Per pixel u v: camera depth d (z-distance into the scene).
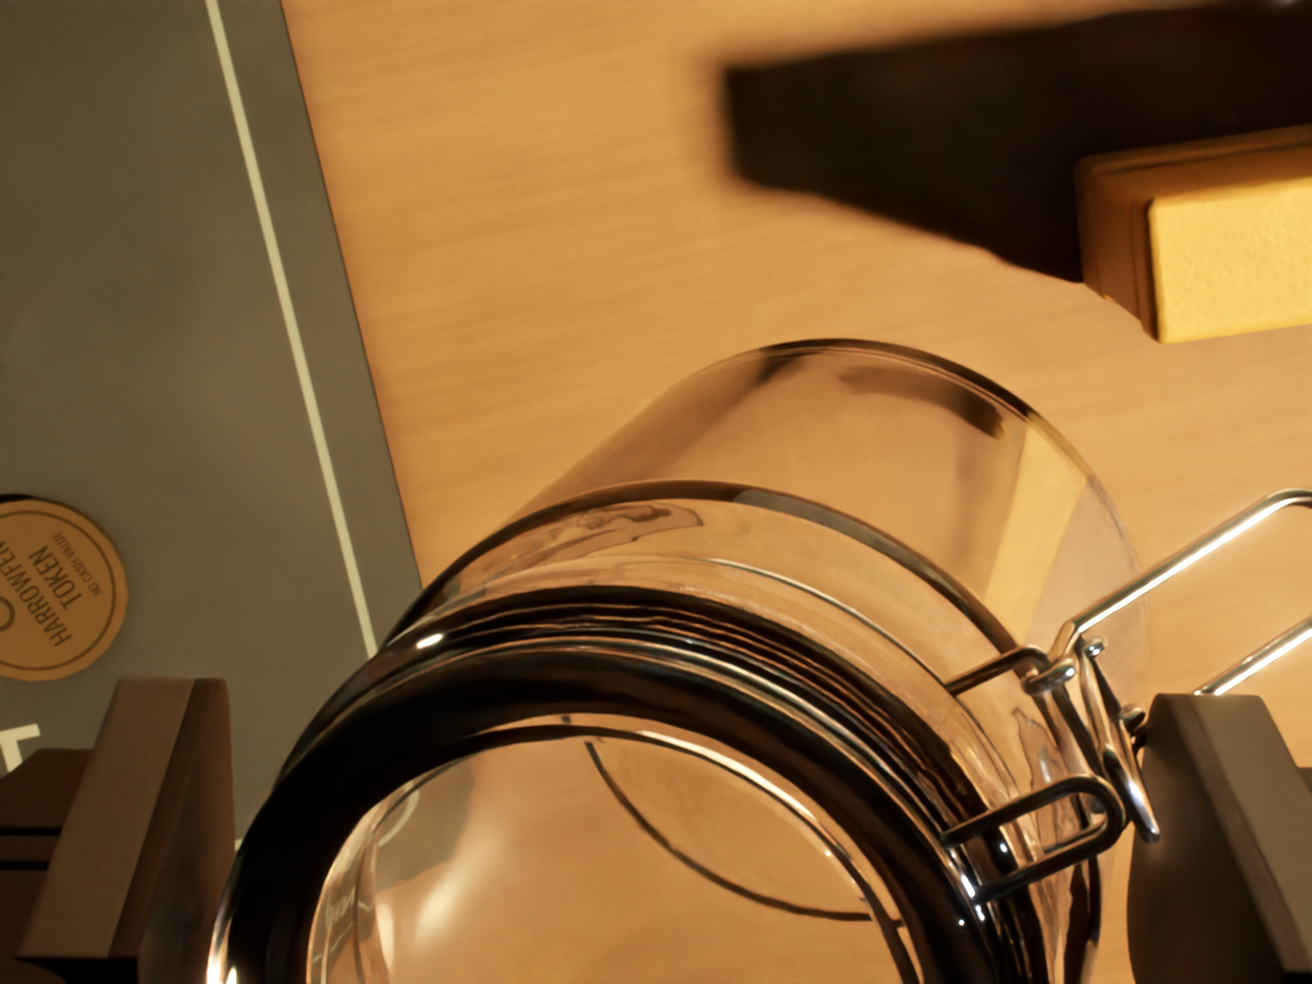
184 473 0.343
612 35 0.334
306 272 0.337
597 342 0.344
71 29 0.328
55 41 0.328
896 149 0.340
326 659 0.350
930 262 0.344
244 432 0.342
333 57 0.333
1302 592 0.358
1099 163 0.331
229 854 0.179
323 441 0.342
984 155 0.341
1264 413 0.351
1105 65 0.338
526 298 0.342
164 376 0.339
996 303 0.345
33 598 0.344
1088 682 0.168
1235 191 0.301
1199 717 0.171
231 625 0.348
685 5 0.334
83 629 0.345
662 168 0.339
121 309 0.337
